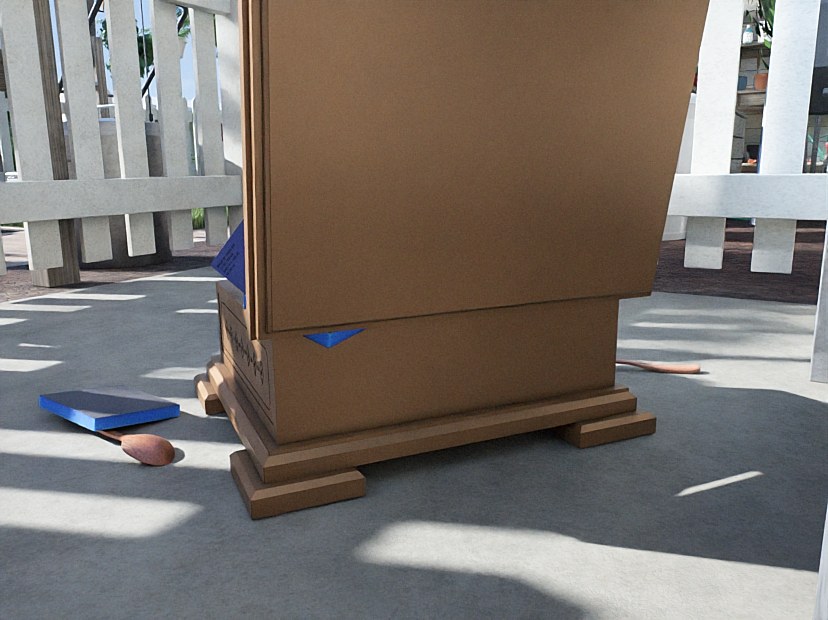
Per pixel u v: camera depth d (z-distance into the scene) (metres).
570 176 0.568
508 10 0.494
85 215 1.562
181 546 0.500
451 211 0.534
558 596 0.438
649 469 0.616
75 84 1.551
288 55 0.443
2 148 4.920
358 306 0.530
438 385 0.615
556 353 0.662
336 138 0.476
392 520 0.533
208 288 1.550
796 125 1.303
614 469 0.617
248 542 0.505
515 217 0.560
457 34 0.485
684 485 0.585
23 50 1.445
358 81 0.468
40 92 1.485
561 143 0.553
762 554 0.482
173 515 0.545
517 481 0.596
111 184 1.611
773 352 0.985
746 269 1.732
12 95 1.435
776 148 1.326
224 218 1.980
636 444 0.671
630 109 0.568
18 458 0.655
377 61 0.468
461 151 0.519
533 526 0.522
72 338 1.112
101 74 2.586
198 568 0.473
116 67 1.636
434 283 0.551
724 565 0.469
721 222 1.401
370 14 0.455
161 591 0.448
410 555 0.485
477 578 0.458
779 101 1.310
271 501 0.537
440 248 0.542
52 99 1.536
